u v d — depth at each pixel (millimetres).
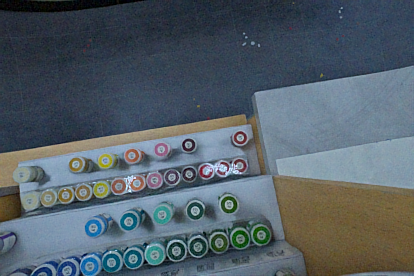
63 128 1327
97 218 366
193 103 1364
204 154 497
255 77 1392
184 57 1394
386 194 164
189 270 344
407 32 1446
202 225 408
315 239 289
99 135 1328
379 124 447
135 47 1393
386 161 439
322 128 443
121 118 1343
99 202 480
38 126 1325
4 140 1311
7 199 472
